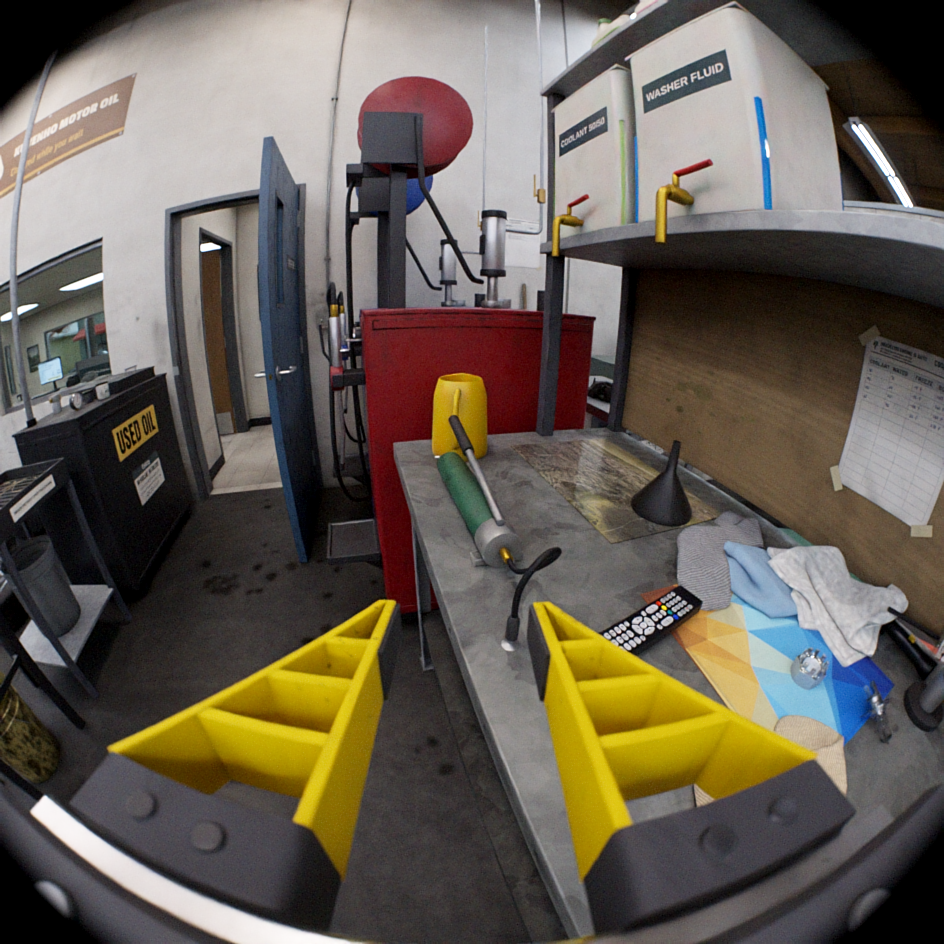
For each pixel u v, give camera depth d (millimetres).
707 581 518
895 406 363
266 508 2472
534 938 382
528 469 909
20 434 965
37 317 4623
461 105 978
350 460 2148
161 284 1822
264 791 847
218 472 2991
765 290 591
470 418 904
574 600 510
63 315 4962
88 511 1239
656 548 617
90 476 1193
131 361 1949
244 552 2006
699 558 565
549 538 650
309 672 66
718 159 356
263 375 1569
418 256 2277
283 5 1034
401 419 1183
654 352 982
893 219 157
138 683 1083
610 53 455
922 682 234
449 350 1132
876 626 345
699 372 833
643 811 237
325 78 1505
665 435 991
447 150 1057
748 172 320
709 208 410
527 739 323
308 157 1773
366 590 1804
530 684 386
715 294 728
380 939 473
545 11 1461
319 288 2193
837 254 293
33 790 368
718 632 428
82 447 1135
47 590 891
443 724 1171
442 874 681
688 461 914
